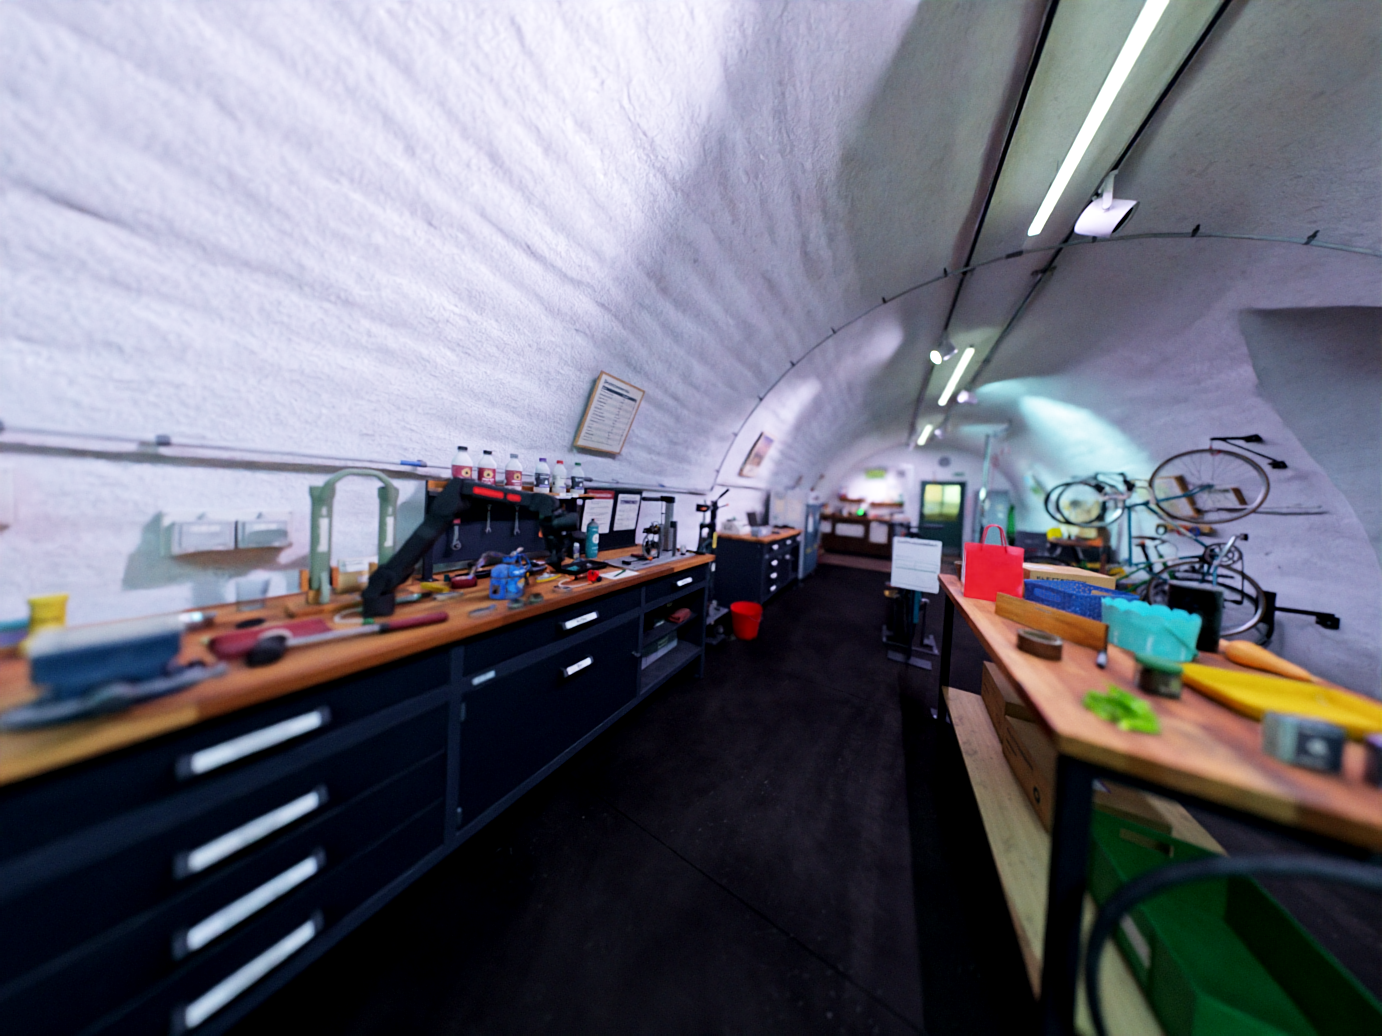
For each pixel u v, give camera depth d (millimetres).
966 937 868
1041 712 607
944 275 2247
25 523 687
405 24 721
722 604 3186
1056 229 1920
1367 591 2191
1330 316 1888
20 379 642
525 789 1028
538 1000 722
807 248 1810
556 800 1186
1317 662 2424
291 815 590
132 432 752
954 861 1055
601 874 965
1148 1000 640
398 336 1033
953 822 1186
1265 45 1117
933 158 1509
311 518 860
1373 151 1259
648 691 1558
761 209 1506
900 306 2610
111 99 585
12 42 518
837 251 1904
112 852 469
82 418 702
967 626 3207
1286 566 2633
